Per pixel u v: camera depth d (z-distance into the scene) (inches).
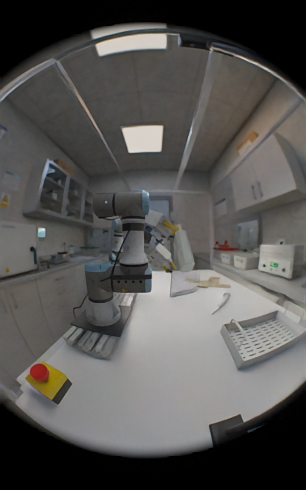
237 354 5.62
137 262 12.53
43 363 3.80
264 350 4.80
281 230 26.92
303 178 11.92
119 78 15.41
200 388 3.92
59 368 4.90
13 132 15.32
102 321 11.65
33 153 32.20
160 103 29.47
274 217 30.16
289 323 5.45
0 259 14.59
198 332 11.79
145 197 12.50
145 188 91.98
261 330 7.80
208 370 5.67
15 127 14.69
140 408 2.65
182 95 23.52
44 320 25.04
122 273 12.86
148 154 70.93
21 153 25.26
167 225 15.43
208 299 20.64
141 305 20.49
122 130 45.75
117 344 10.33
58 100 17.52
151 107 32.09
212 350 8.14
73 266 47.02
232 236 62.64
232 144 45.34
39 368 2.83
